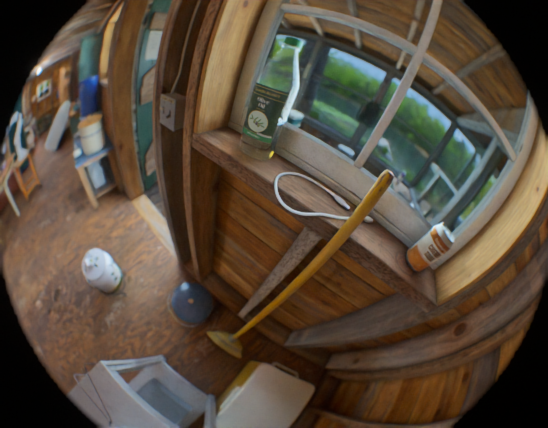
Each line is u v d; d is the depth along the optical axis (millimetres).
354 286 582
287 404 520
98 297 762
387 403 373
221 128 468
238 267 1005
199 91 330
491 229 176
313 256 617
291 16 1437
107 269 700
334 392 797
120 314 788
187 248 1172
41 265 459
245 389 551
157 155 592
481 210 206
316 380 903
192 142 428
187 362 782
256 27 273
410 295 294
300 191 369
